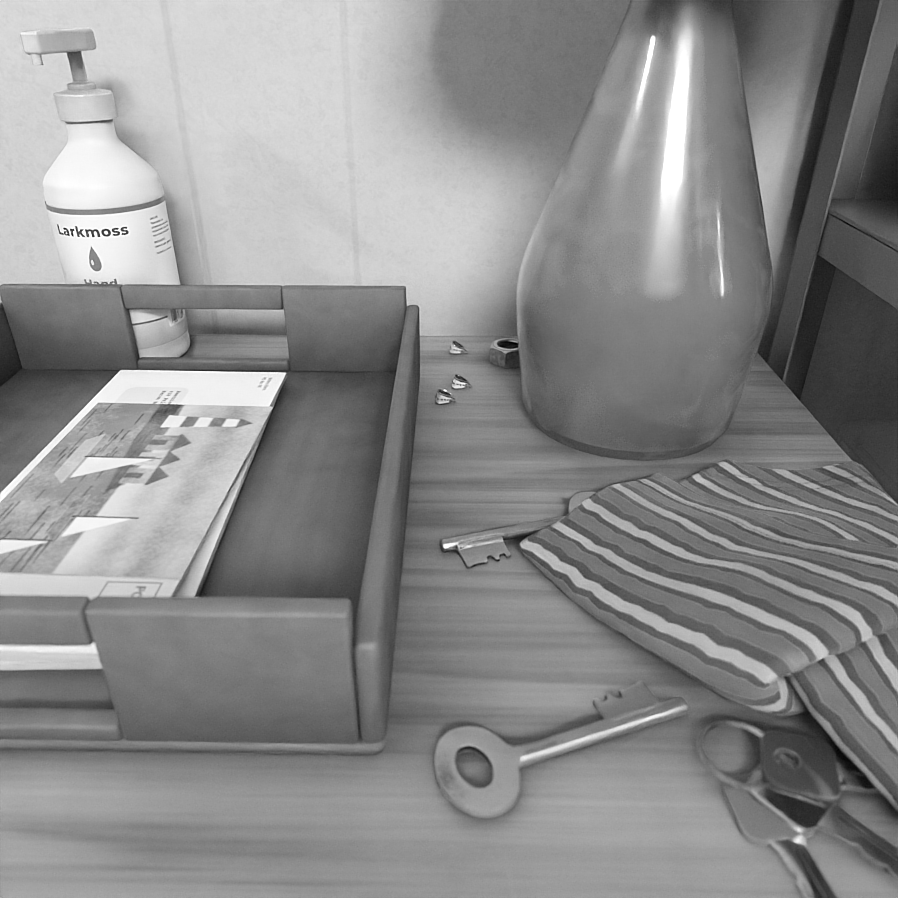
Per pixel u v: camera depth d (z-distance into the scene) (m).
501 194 0.540
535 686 0.275
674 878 0.214
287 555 0.331
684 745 0.253
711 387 0.386
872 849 0.217
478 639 0.295
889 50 0.467
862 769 0.231
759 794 0.232
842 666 0.259
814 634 0.254
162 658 0.227
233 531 0.346
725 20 0.338
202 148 0.528
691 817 0.231
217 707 0.237
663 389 0.380
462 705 0.267
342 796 0.237
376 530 0.272
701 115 0.341
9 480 0.383
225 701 0.236
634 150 0.349
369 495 0.371
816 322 0.557
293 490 0.375
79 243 0.463
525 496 0.381
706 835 0.226
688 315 0.359
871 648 0.266
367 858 0.219
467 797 0.230
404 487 0.341
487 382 0.497
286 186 0.540
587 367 0.385
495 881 0.214
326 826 0.228
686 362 0.372
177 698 0.236
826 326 0.587
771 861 0.219
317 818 0.230
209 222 0.554
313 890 0.212
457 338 0.563
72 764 0.247
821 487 0.383
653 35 0.339
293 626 0.219
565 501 0.378
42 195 0.546
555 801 0.235
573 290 0.373
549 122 0.515
